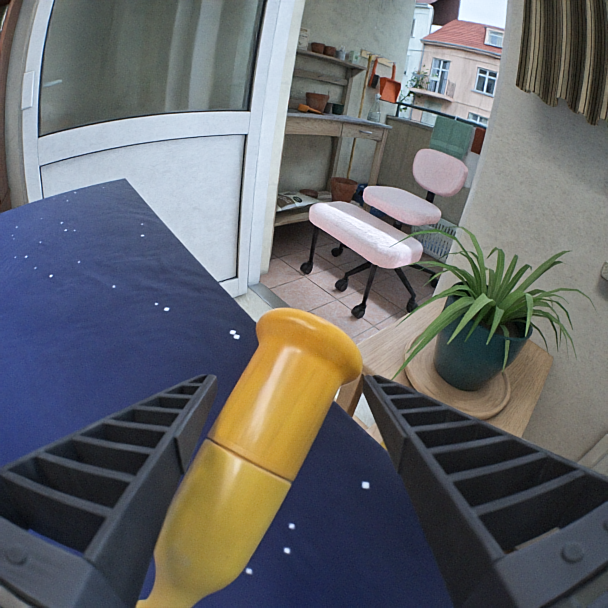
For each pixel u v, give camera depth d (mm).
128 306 365
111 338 318
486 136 630
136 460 61
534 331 584
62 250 448
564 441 559
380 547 191
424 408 89
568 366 532
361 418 1132
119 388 270
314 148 2256
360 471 245
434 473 57
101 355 296
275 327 113
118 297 375
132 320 347
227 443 94
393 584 165
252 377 107
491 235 604
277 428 97
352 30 1767
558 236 488
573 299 496
